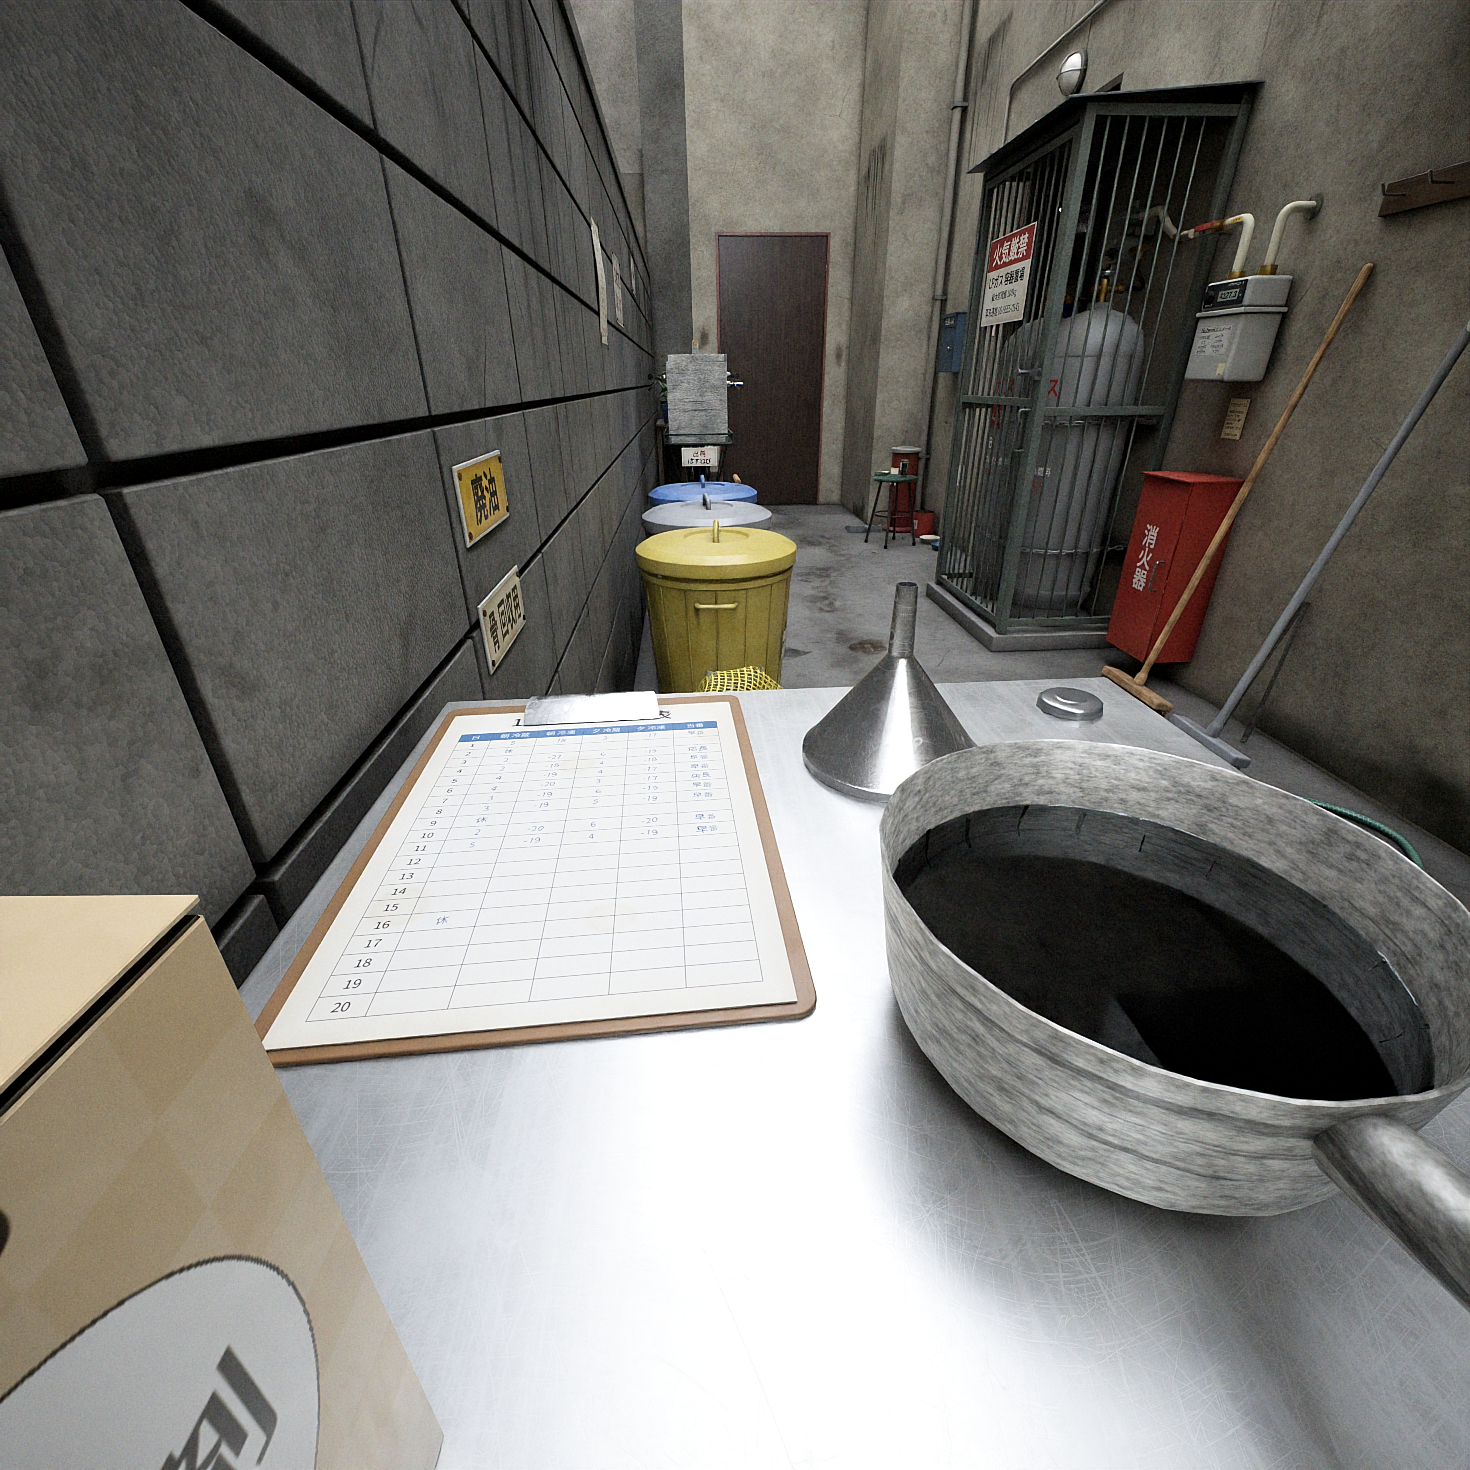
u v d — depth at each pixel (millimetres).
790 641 3046
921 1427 171
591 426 1709
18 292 240
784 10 4812
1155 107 2137
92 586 265
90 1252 79
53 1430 74
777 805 422
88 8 274
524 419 1000
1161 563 2380
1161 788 317
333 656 440
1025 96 3522
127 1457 83
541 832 392
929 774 308
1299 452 2034
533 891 346
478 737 497
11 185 239
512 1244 209
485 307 817
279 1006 285
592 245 1878
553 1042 272
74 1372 77
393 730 530
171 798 300
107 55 282
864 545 4775
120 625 277
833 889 352
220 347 344
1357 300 1842
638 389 3583
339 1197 221
